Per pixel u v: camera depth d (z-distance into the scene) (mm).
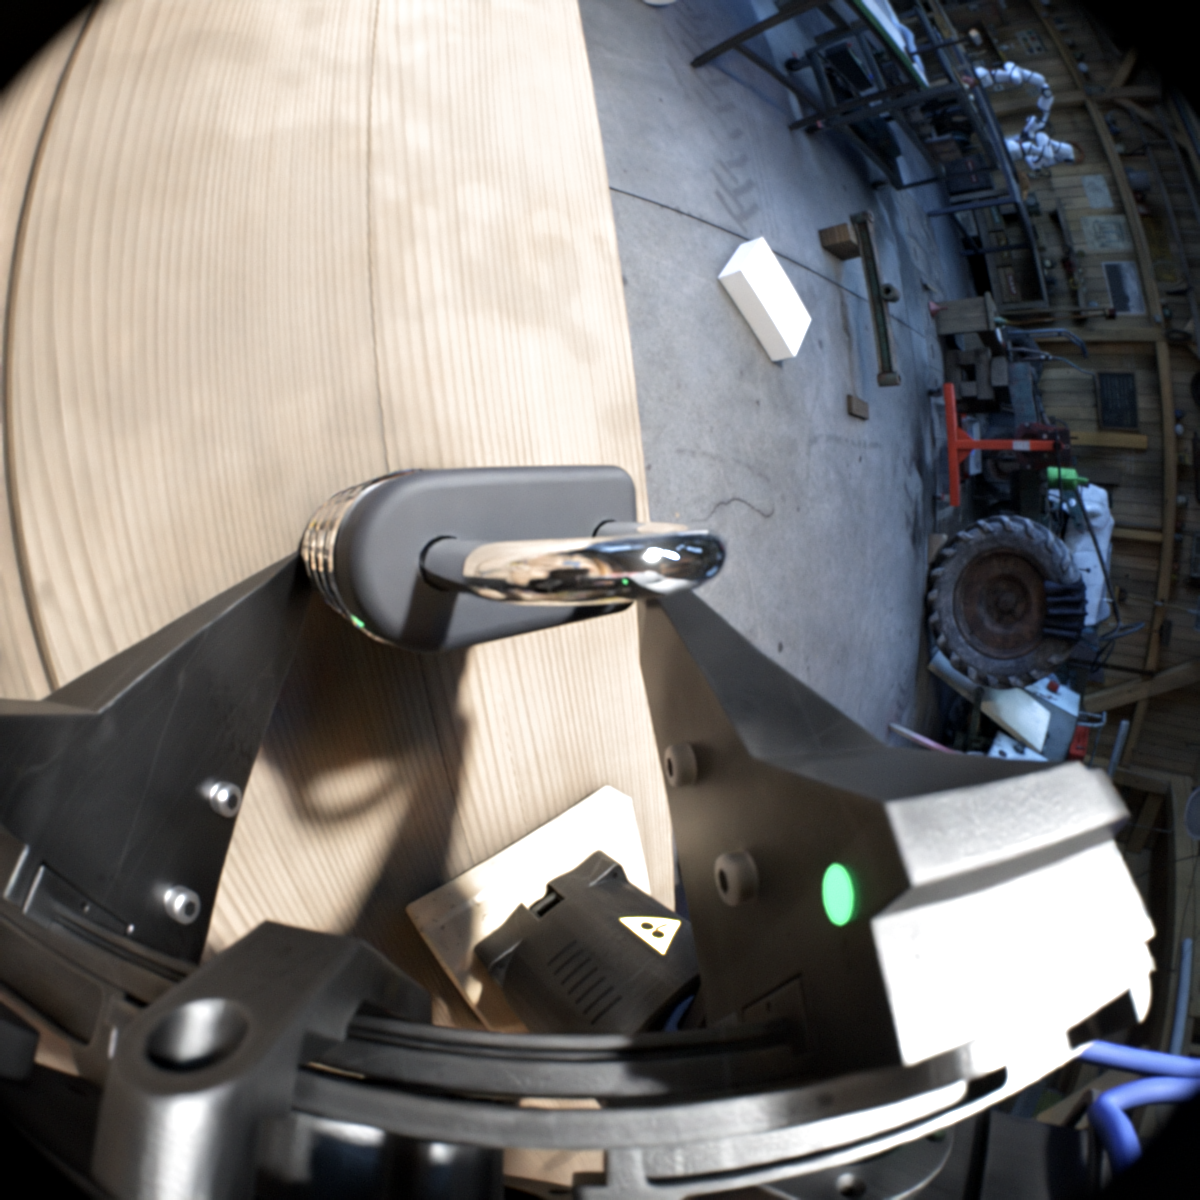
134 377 79
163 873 57
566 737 167
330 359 108
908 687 3005
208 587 98
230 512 99
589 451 159
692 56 1246
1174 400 2818
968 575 2779
